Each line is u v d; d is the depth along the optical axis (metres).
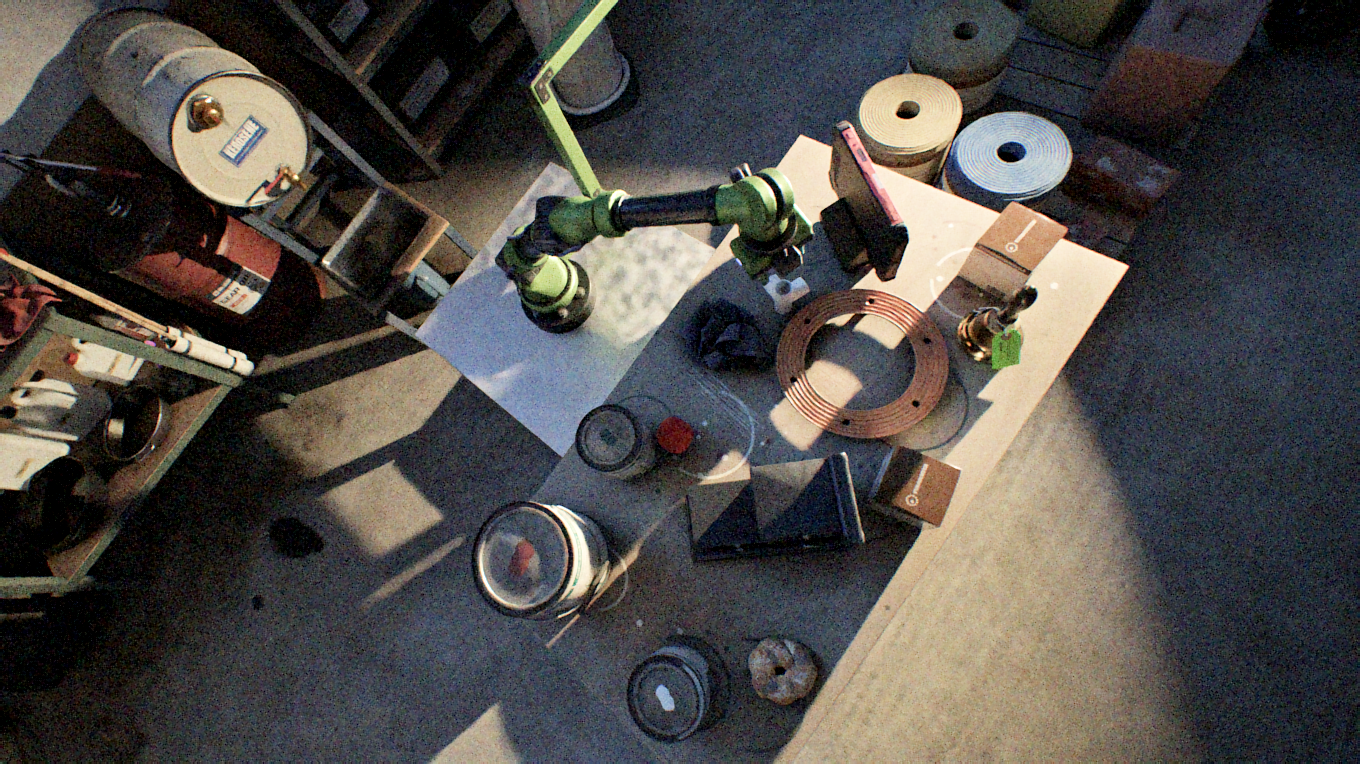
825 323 0.976
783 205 0.627
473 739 1.669
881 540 0.855
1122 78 1.361
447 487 1.939
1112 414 1.418
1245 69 1.548
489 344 1.370
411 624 1.834
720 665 0.873
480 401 1.997
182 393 2.042
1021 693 1.315
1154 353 1.427
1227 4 1.246
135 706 2.073
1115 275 0.860
